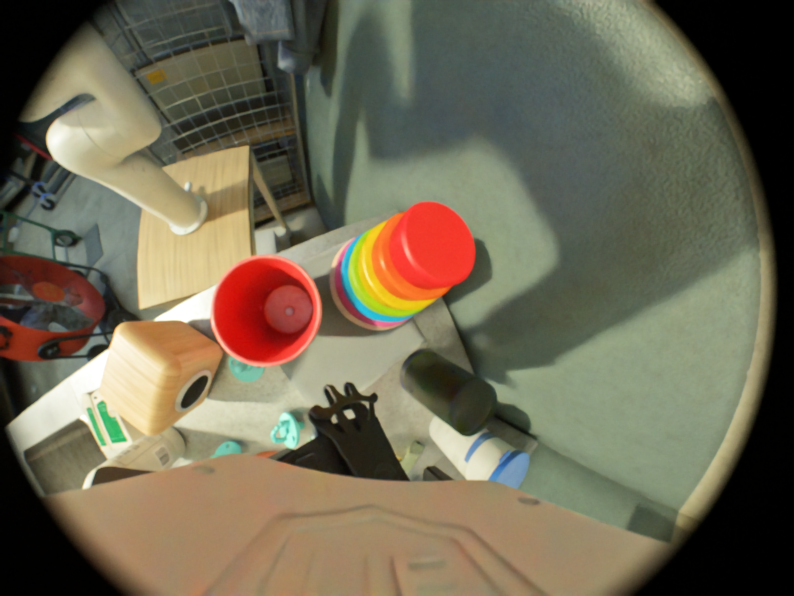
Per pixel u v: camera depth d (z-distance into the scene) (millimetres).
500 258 174
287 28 121
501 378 247
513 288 174
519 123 90
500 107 94
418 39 97
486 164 135
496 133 110
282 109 469
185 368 114
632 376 72
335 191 588
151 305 265
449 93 119
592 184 70
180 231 299
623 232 64
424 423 259
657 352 54
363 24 119
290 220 1069
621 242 67
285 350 153
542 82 59
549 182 96
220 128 400
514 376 217
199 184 329
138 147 113
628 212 57
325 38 181
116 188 124
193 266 313
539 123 79
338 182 518
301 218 1092
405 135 200
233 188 360
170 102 258
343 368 234
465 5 51
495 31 55
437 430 239
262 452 180
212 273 327
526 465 136
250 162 397
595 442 105
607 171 58
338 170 470
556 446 163
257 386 197
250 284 163
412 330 272
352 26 131
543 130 79
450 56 92
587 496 84
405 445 244
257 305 192
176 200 238
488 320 231
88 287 445
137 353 85
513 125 95
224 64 266
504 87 81
